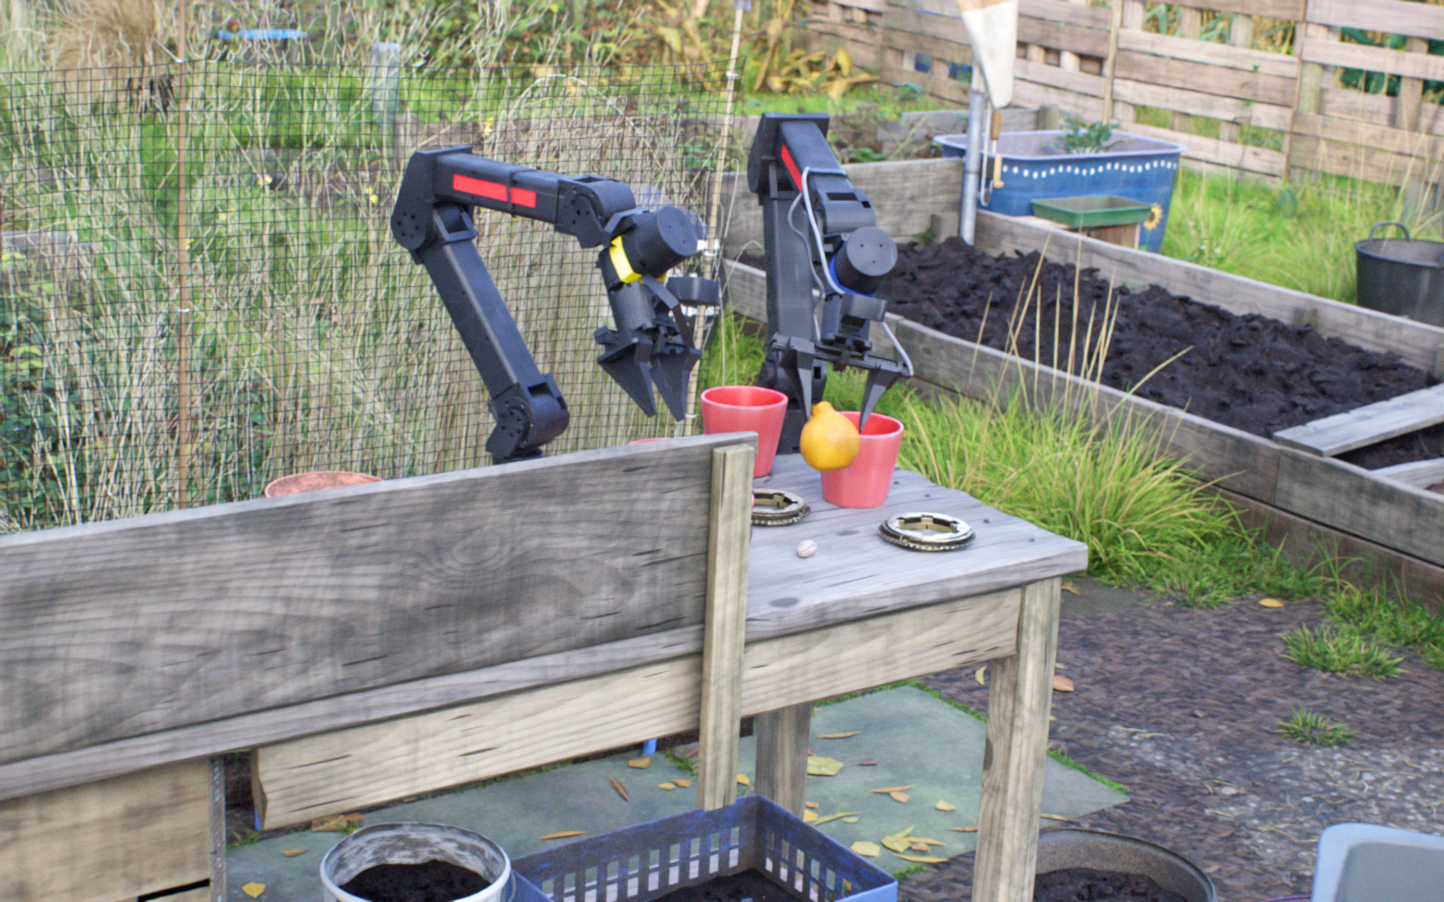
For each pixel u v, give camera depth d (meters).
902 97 8.782
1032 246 7.220
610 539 2.165
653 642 2.236
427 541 2.044
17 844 1.935
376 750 2.090
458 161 2.550
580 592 2.160
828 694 2.410
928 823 3.715
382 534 2.014
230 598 1.942
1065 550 2.557
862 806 3.767
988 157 7.297
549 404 2.579
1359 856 1.719
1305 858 3.661
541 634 2.146
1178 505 5.023
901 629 2.449
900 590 2.416
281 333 3.639
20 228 7.972
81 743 1.895
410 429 4.246
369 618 2.029
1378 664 4.538
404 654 2.061
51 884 1.964
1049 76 11.140
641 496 2.173
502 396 2.583
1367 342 6.151
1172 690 4.348
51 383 5.522
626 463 2.152
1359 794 3.916
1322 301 6.265
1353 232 8.838
